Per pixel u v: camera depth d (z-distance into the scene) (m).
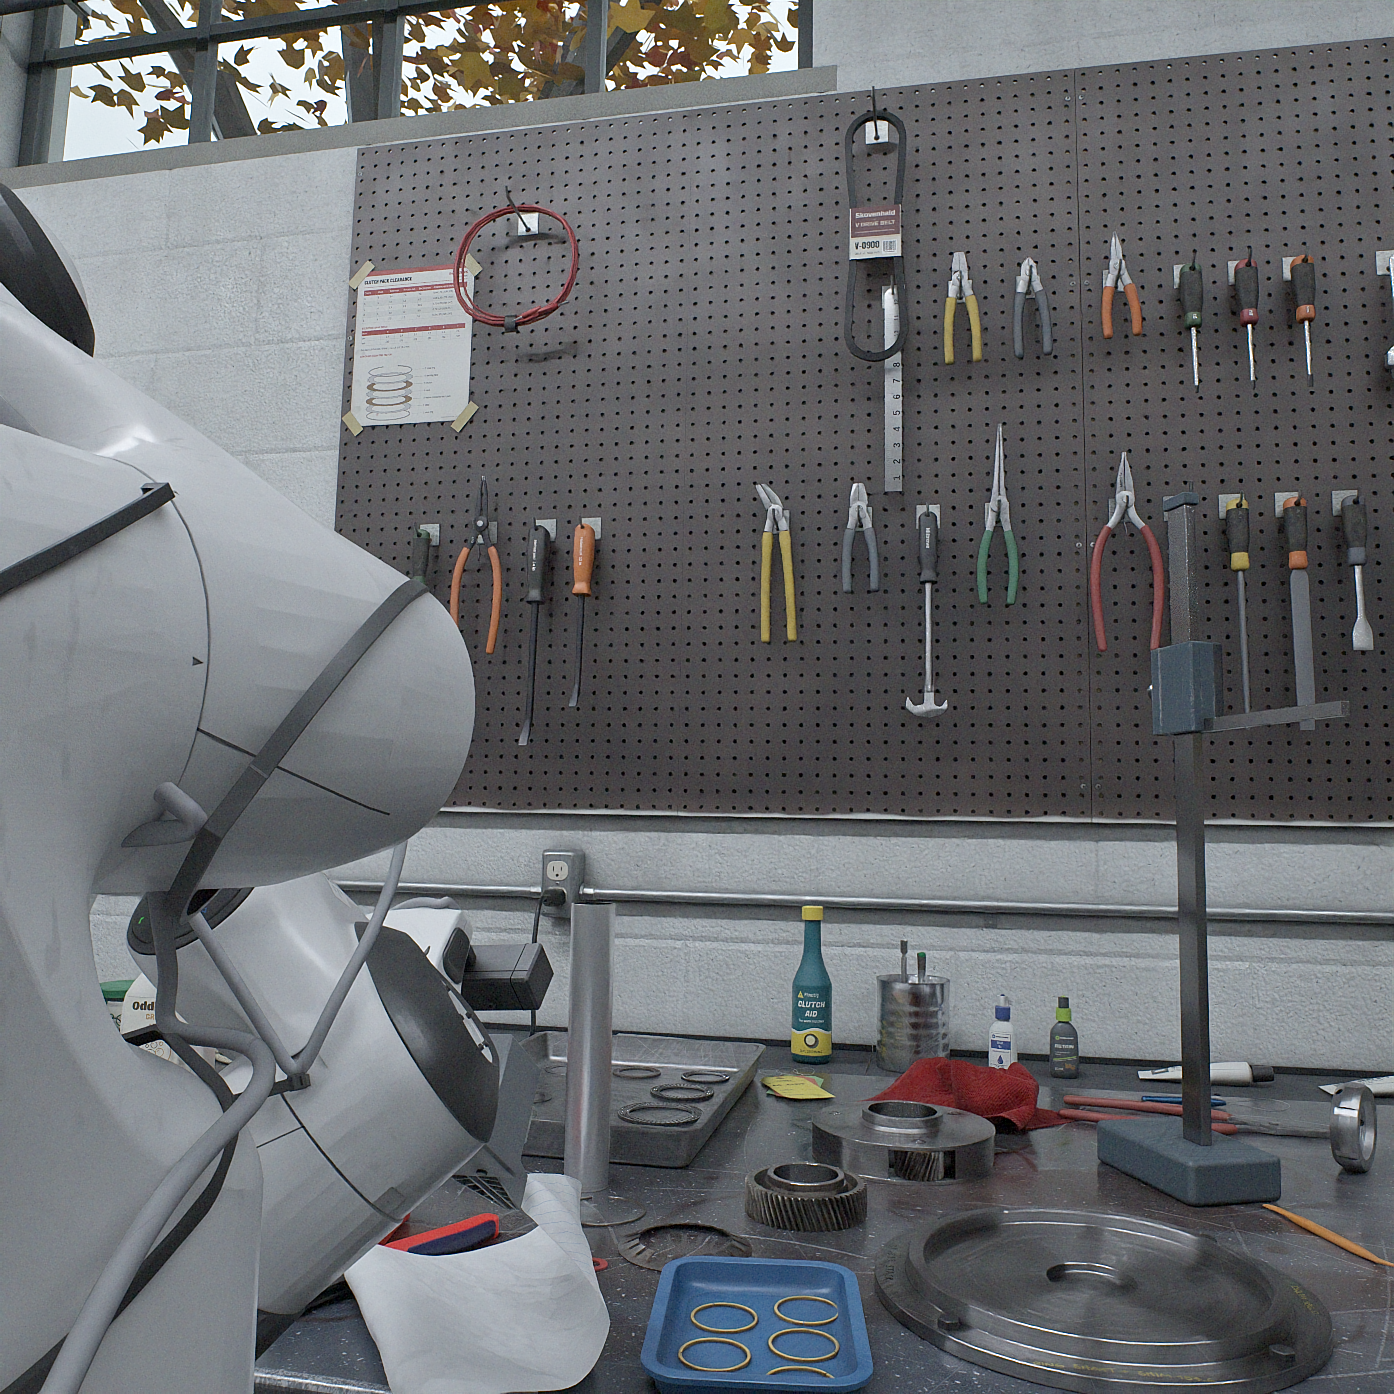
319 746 0.291
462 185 1.976
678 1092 1.376
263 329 2.051
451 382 1.936
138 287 2.119
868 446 1.796
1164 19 1.774
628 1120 1.231
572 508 1.866
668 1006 1.762
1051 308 1.740
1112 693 1.659
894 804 1.706
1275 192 1.690
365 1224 0.443
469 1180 0.702
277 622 0.279
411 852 1.878
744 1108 1.320
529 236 1.938
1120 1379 0.652
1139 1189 1.039
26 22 2.331
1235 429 1.664
